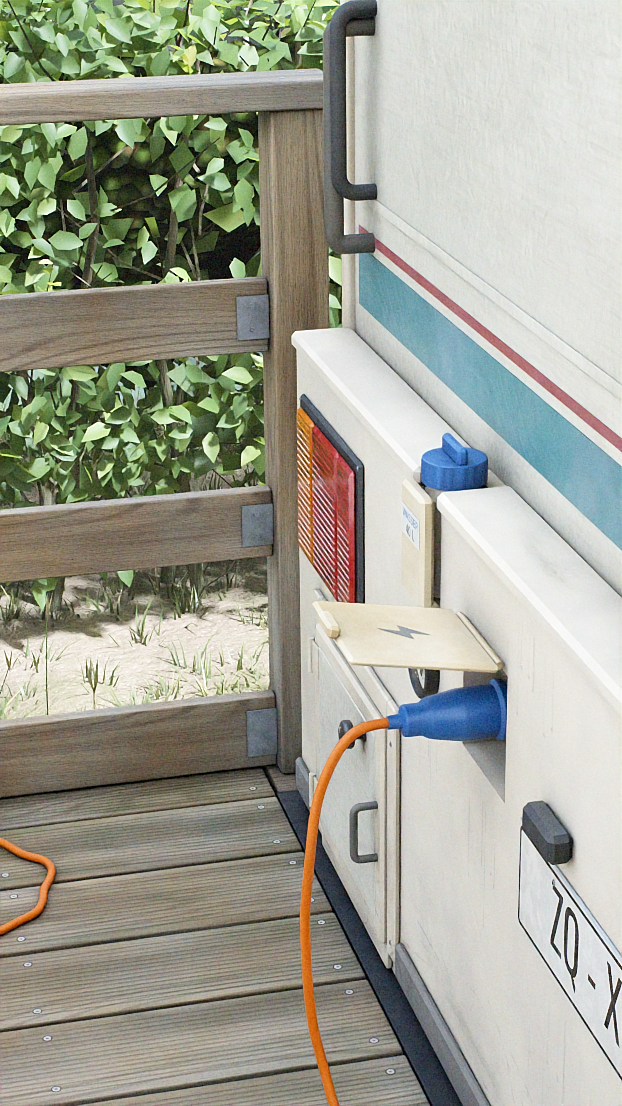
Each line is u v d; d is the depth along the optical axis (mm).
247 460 4289
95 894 2551
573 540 1882
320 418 2443
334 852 2550
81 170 4004
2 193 4027
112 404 4210
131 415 4415
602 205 1737
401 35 2243
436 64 2134
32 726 2745
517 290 1962
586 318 1797
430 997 2226
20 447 4132
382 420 2215
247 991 2355
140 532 2687
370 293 2462
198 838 2674
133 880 2580
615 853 1652
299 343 2505
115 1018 2308
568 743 1733
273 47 4076
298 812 2738
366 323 2496
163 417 4207
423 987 2244
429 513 2020
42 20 3888
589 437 1818
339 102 2347
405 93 2249
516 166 1931
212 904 2526
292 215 2565
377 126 2367
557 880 1784
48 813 2740
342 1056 2238
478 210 2050
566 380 1859
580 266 1799
